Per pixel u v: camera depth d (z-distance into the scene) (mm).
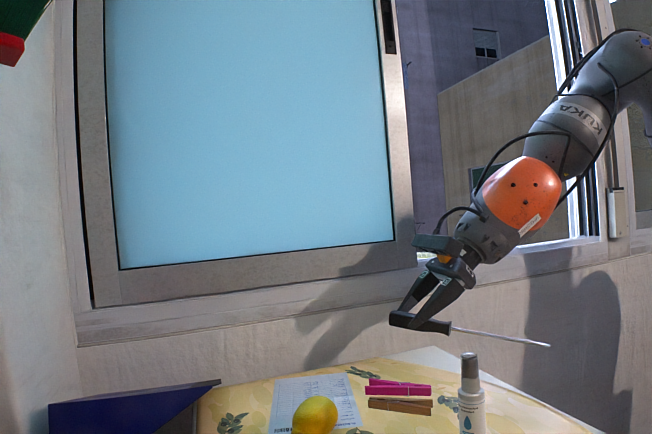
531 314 913
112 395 517
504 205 641
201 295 722
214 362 702
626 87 689
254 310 733
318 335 759
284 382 649
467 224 664
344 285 784
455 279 618
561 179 724
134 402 452
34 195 532
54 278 581
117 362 654
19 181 486
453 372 630
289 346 742
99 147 660
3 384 404
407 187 833
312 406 465
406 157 832
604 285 990
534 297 915
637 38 650
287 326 741
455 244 608
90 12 650
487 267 885
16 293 450
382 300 811
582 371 971
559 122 674
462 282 619
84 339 648
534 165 651
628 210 1034
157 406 457
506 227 636
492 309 878
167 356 678
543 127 698
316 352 758
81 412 432
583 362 972
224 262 724
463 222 674
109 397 461
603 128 662
